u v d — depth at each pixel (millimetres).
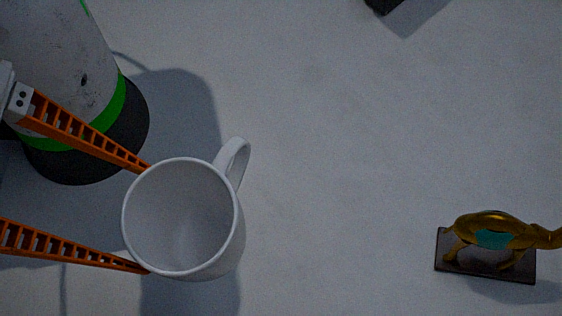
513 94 799
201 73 855
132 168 503
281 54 857
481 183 752
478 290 698
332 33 864
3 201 798
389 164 773
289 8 889
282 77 841
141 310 722
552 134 771
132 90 808
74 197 792
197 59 866
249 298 717
